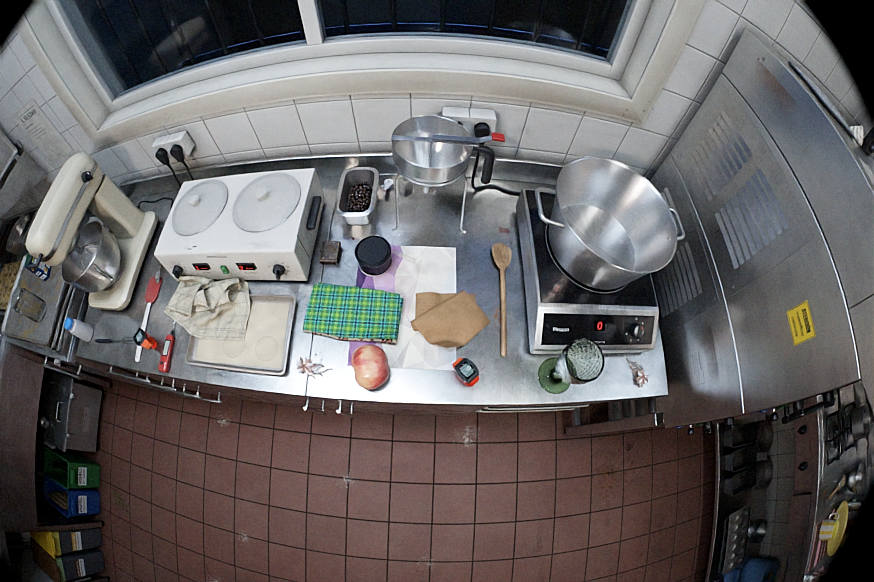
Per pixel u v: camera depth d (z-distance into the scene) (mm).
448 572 1286
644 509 1347
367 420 1576
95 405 1442
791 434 1061
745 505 1107
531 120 789
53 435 1121
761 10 274
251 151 905
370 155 909
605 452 1486
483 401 741
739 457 1227
